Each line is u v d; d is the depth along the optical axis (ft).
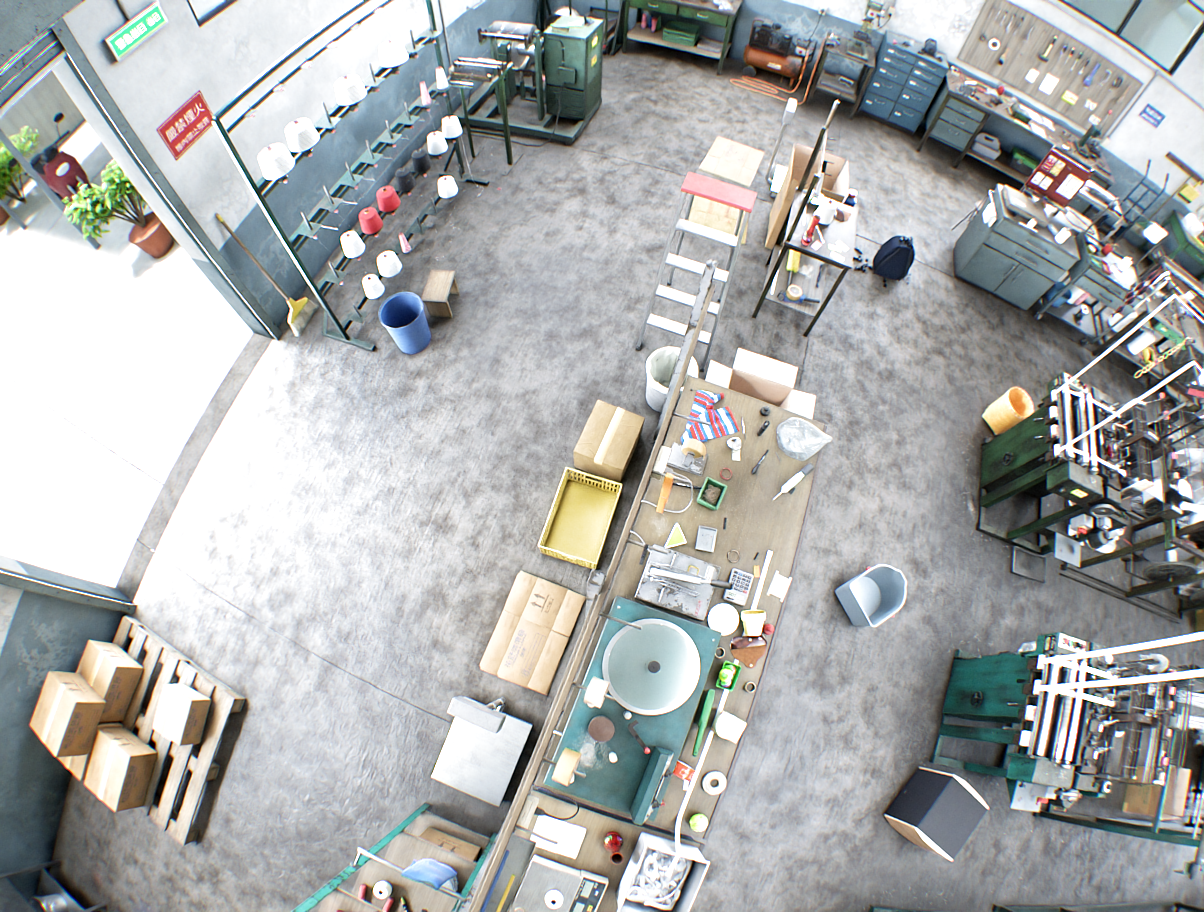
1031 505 10.610
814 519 10.432
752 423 8.276
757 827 8.218
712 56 15.856
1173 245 13.678
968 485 10.771
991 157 14.668
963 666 8.856
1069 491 7.628
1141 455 6.940
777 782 8.536
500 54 13.413
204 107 7.141
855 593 9.858
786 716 9.002
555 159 14.215
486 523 10.276
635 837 6.042
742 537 7.600
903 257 12.083
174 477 10.413
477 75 11.073
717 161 14.335
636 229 13.175
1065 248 10.305
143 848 7.257
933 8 12.004
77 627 7.781
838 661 9.377
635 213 13.402
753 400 8.428
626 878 5.610
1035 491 10.407
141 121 6.071
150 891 6.882
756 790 8.488
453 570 9.919
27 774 6.323
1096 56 10.076
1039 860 7.474
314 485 10.458
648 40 16.146
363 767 8.461
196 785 7.655
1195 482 10.961
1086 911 6.657
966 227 14.058
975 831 7.914
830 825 8.181
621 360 11.676
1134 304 10.173
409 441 10.870
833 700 9.098
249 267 10.167
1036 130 12.544
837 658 9.399
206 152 7.713
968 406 11.548
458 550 10.064
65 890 6.413
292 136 7.162
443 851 6.658
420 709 8.934
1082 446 7.518
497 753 8.442
